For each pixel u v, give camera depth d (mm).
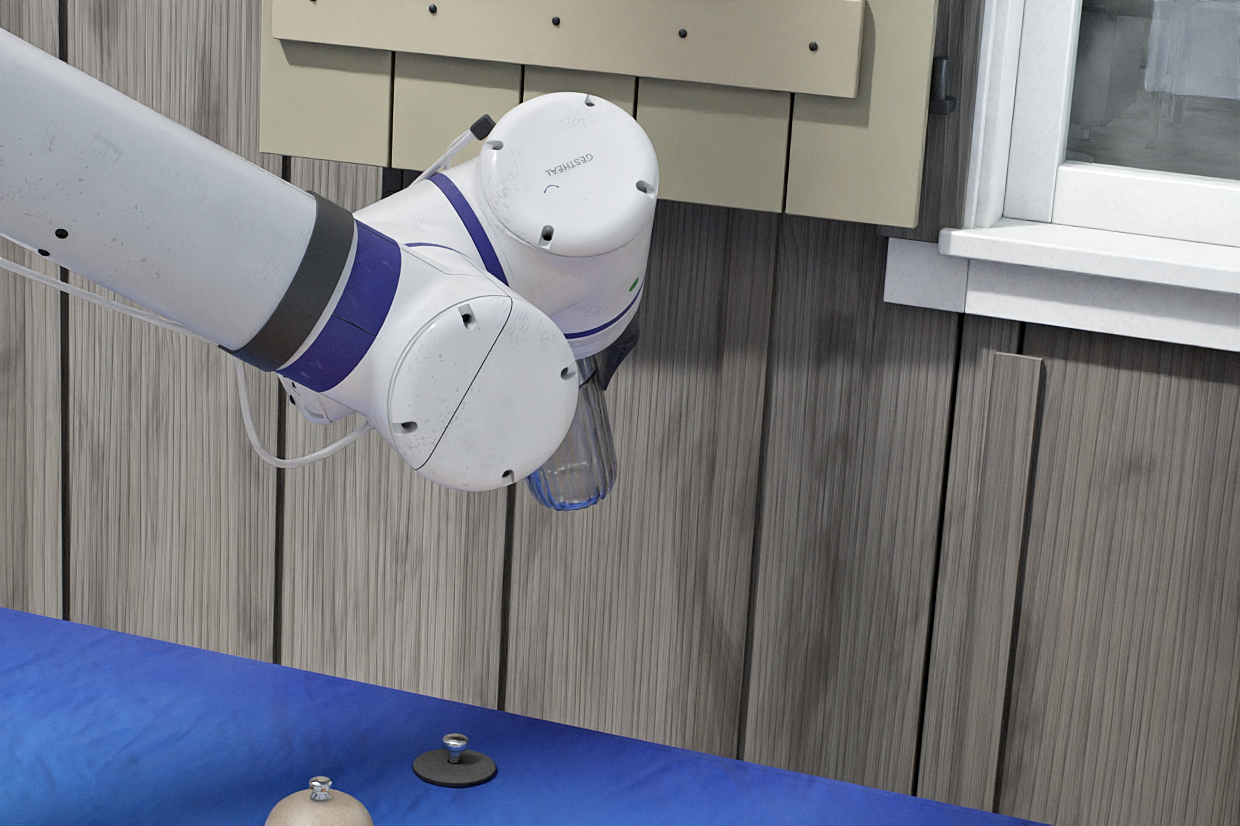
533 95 2258
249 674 2219
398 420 1216
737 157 2219
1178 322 2181
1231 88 12027
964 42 2180
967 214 2223
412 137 2302
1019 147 2260
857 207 2199
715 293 2347
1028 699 2336
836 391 2328
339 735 2106
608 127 1384
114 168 1155
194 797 1977
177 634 2658
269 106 2335
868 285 2292
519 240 1366
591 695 2499
